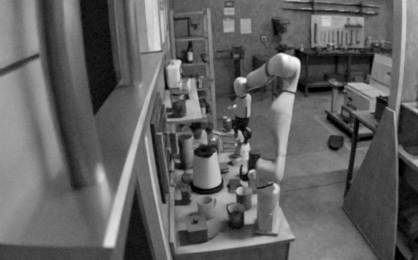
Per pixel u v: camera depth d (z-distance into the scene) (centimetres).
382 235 209.7
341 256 223.1
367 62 674.0
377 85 452.0
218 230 137.5
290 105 122.0
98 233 15.5
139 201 69.6
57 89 17.2
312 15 598.5
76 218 16.7
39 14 15.5
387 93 426.6
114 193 19.3
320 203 292.9
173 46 361.1
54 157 46.7
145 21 111.0
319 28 610.5
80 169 19.4
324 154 387.3
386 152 204.2
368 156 230.2
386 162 204.8
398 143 202.3
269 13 606.2
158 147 112.0
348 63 603.9
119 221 17.2
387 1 624.1
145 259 75.3
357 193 250.7
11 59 33.5
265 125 486.5
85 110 18.8
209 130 212.4
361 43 634.0
